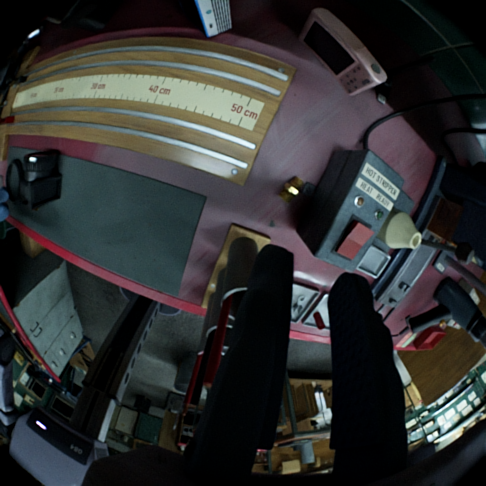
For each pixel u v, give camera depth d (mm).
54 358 1006
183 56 120
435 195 190
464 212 139
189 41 109
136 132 154
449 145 158
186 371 1475
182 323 1506
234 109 155
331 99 158
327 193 176
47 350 916
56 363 1027
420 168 187
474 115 91
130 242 235
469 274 184
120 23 73
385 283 261
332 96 156
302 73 144
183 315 1459
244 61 124
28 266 851
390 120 161
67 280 1281
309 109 166
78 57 79
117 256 245
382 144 179
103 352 590
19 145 130
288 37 117
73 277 1291
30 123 107
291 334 330
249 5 87
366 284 70
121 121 150
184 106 151
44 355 856
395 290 258
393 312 323
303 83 150
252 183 208
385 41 92
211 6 62
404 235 139
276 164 198
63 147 161
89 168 182
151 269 256
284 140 185
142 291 279
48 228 216
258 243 230
